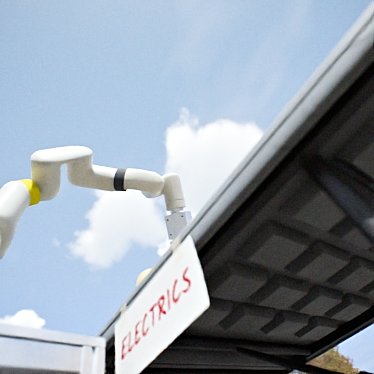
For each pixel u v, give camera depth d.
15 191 0.766
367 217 0.285
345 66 0.300
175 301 0.416
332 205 0.441
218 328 0.699
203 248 0.460
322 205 0.436
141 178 0.932
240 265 0.531
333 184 0.328
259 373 0.967
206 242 0.436
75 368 0.416
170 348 0.717
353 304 0.717
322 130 0.340
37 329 0.415
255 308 0.652
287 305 0.642
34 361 0.386
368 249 0.585
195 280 0.392
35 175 0.833
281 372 0.963
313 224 0.463
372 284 0.684
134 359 0.458
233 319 0.649
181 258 0.440
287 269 0.569
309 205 0.430
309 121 0.326
